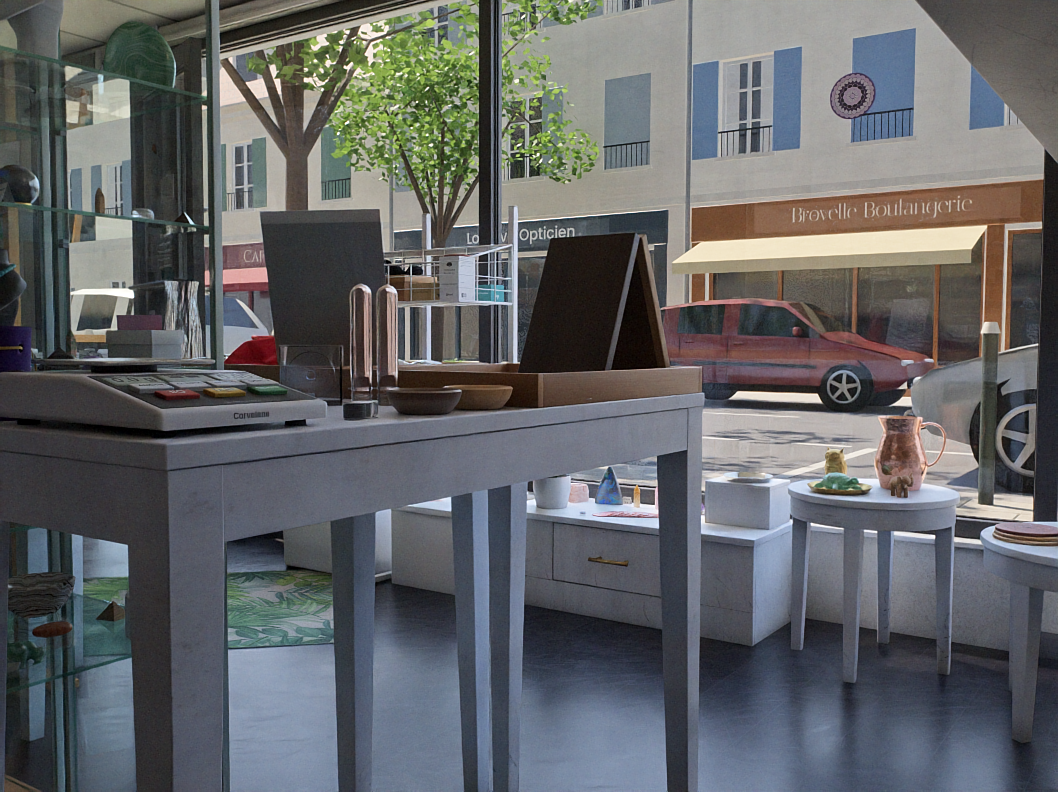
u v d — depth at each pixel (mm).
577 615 3159
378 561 3682
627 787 1940
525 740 2167
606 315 1432
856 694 2457
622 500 3410
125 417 835
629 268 1447
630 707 2365
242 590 3449
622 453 1393
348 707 1590
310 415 946
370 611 1604
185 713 808
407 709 2347
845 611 2542
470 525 1823
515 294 3519
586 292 1466
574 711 2338
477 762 1858
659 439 1485
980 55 528
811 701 2408
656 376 1472
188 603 806
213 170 1405
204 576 818
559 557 3201
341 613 1589
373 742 2153
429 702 2393
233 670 2621
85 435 847
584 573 3150
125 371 965
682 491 1574
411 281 3353
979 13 461
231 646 2815
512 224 3499
